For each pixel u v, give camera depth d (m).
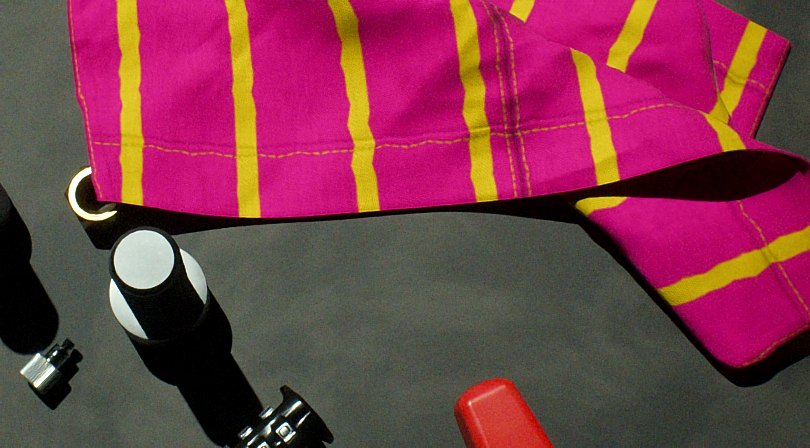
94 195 0.405
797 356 0.391
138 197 0.392
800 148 0.413
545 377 0.389
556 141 0.397
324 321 0.393
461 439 0.382
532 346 0.392
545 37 0.419
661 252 0.386
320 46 0.411
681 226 0.388
